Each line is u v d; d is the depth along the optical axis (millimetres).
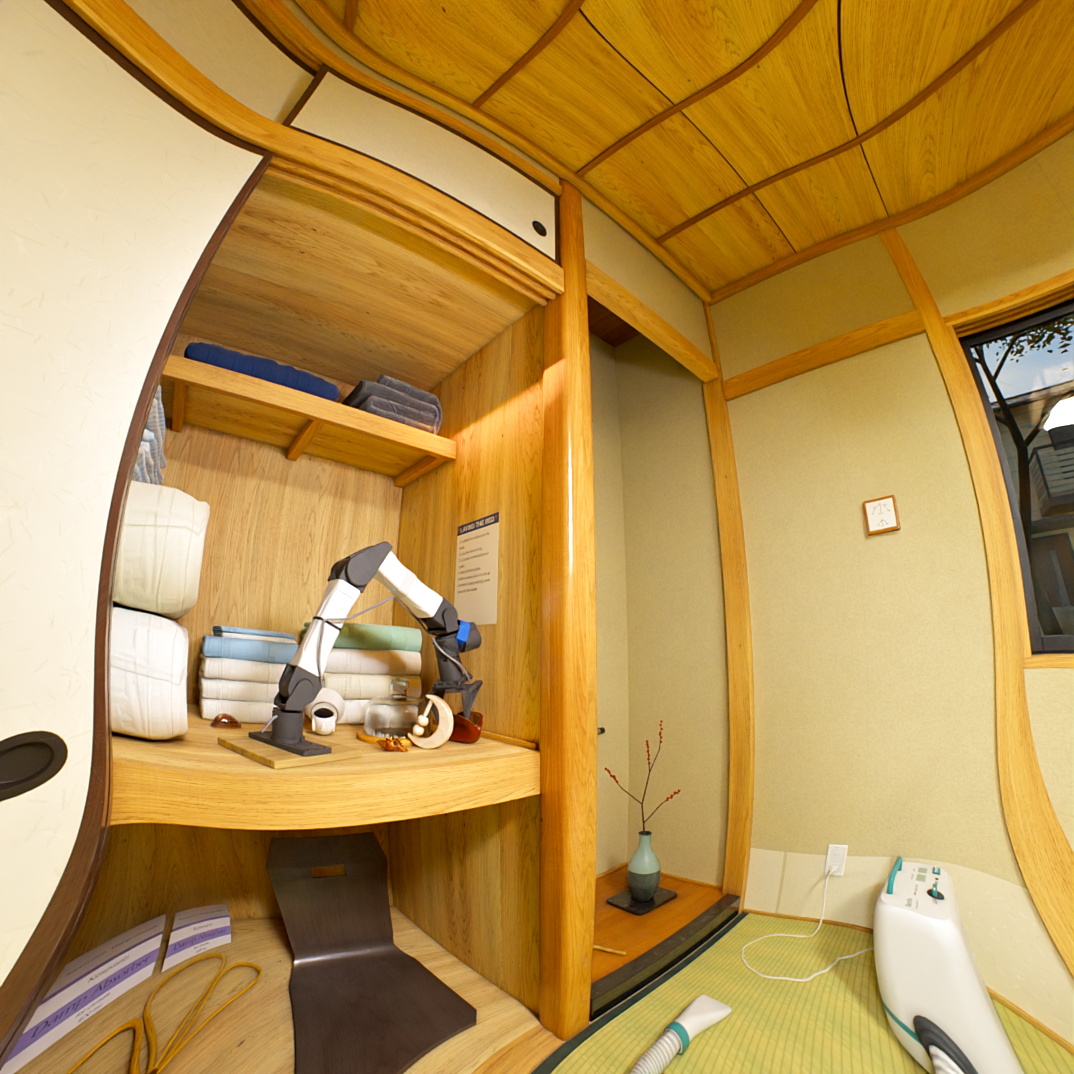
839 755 1244
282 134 660
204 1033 682
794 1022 718
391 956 1009
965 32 795
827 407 1477
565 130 1161
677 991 870
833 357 1451
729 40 799
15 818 329
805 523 1488
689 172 1290
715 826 1493
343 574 916
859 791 1157
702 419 1871
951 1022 637
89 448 434
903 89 861
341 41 774
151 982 770
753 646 1554
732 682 1547
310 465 1552
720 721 1584
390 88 879
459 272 1177
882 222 1272
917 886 778
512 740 1052
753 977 873
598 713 1773
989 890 806
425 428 1460
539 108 1075
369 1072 615
